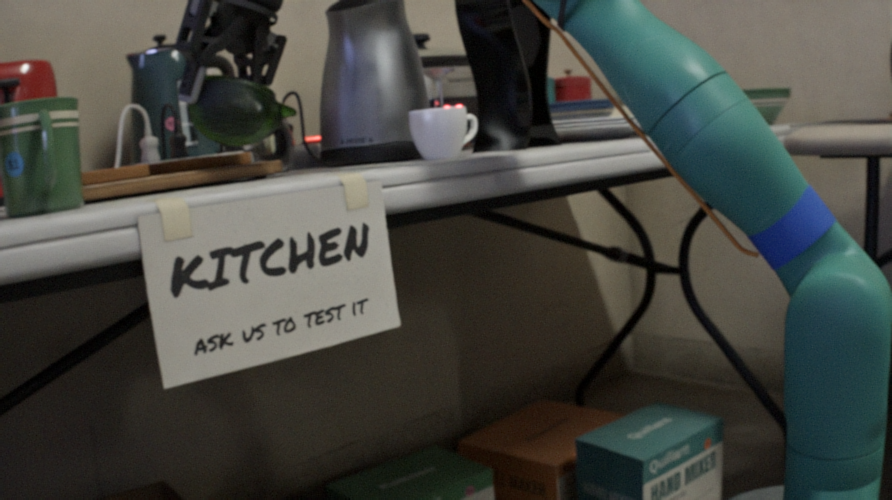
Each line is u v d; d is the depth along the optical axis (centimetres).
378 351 173.9
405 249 178.1
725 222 208.6
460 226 189.0
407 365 179.6
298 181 67.4
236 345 62.3
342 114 95.0
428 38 146.3
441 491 136.6
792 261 65.0
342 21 93.6
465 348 191.6
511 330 202.2
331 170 88.1
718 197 64.5
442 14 182.7
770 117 144.6
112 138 131.9
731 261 208.9
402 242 177.4
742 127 61.3
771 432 177.2
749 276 205.3
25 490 121.1
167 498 129.2
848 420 57.2
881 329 55.2
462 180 78.9
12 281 50.6
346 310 69.3
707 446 139.1
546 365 212.0
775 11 186.0
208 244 60.7
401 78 95.9
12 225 50.7
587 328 223.4
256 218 63.5
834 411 57.7
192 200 60.3
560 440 158.8
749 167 61.9
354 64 94.8
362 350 171.0
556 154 88.8
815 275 58.3
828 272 57.5
